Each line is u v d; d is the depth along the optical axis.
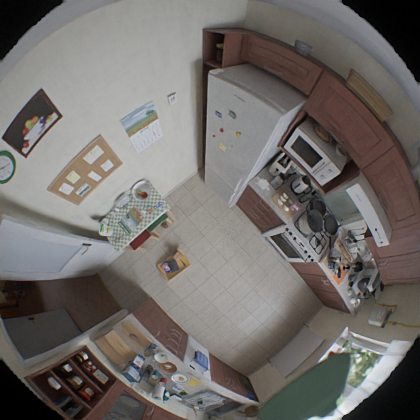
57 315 1.512
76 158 0.826
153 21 0.373
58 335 1.176
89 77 0.480
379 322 0.528
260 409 0.134
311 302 1.967
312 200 1.538
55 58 0.213
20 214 0.611
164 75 0.823
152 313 1.602
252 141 1.009
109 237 1.554
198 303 2.035
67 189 0.934
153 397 0.683
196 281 2.130
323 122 0.709
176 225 2.357
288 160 1.483
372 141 0.460
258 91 0.716
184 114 1.331
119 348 0.962
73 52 0.268
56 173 0.766
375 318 0.632
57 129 0.565
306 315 1.902
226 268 2.183
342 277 1.235
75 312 1.854
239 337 1.859
